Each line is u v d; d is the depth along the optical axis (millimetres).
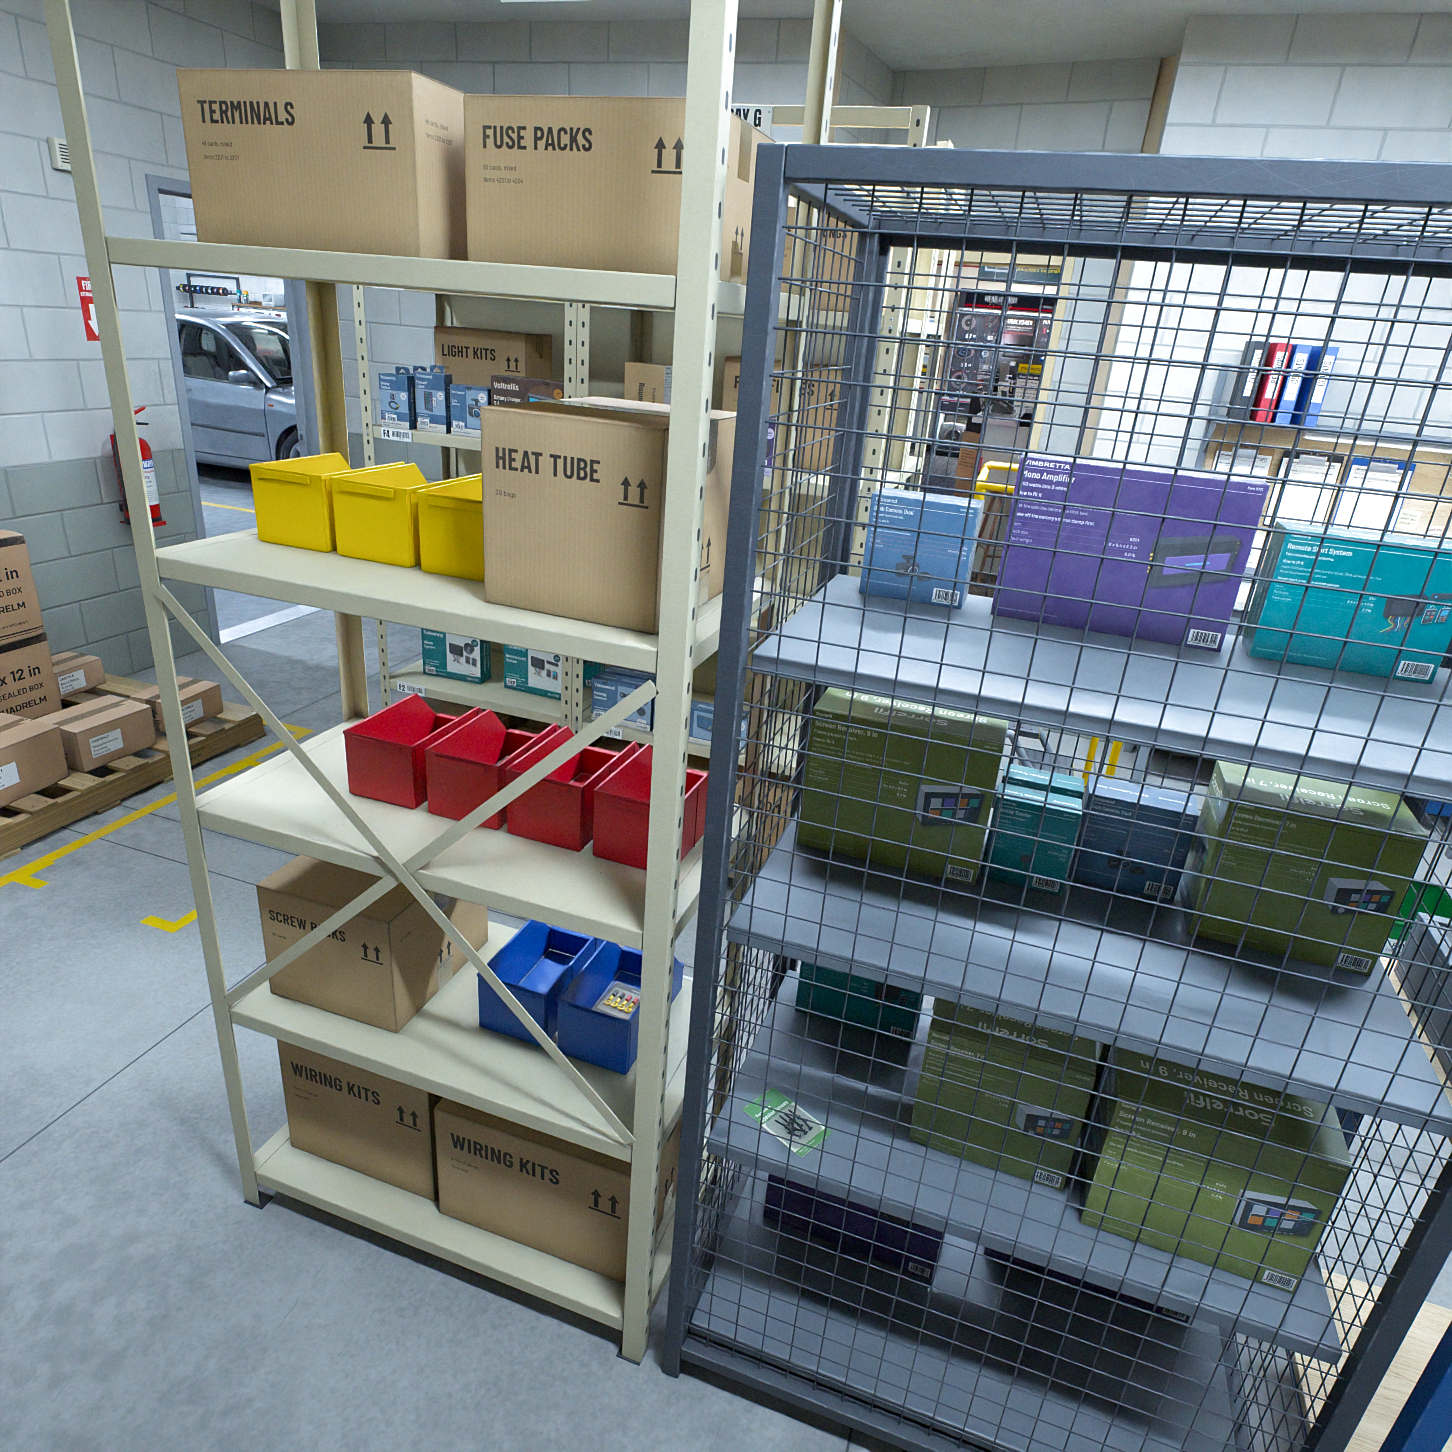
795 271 1445
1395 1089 1179
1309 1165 1301
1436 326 3762
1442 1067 1403
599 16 4307
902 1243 1834
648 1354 1789
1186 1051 1221
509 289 1133
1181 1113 1237
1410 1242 1200
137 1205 1994
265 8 4592
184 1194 2026
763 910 1434
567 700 3184
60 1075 2298
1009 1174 1539
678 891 1518
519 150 1224
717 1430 1676
